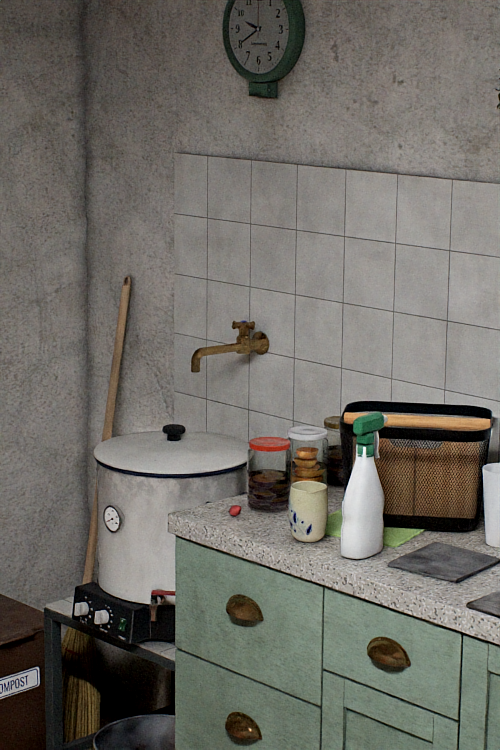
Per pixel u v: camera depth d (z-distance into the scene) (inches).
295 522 125.29
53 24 164.41
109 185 167.50
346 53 142.11
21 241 165.83
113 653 178.02
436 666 114.77
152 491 142.33
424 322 139.57
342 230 144.86
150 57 160.56
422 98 137.04
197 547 131.42
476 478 130.77
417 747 117.59
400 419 130.44
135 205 165.27
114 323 170.16
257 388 155.45
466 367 136.98
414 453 131.11
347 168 144.12
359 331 145.07
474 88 132.95
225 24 150.23
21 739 158.53
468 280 135.56
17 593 172.66
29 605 174.05
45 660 156.10
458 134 134.87
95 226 170.25
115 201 167.27
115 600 145.80
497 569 120.21
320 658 123.03
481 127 133.06
